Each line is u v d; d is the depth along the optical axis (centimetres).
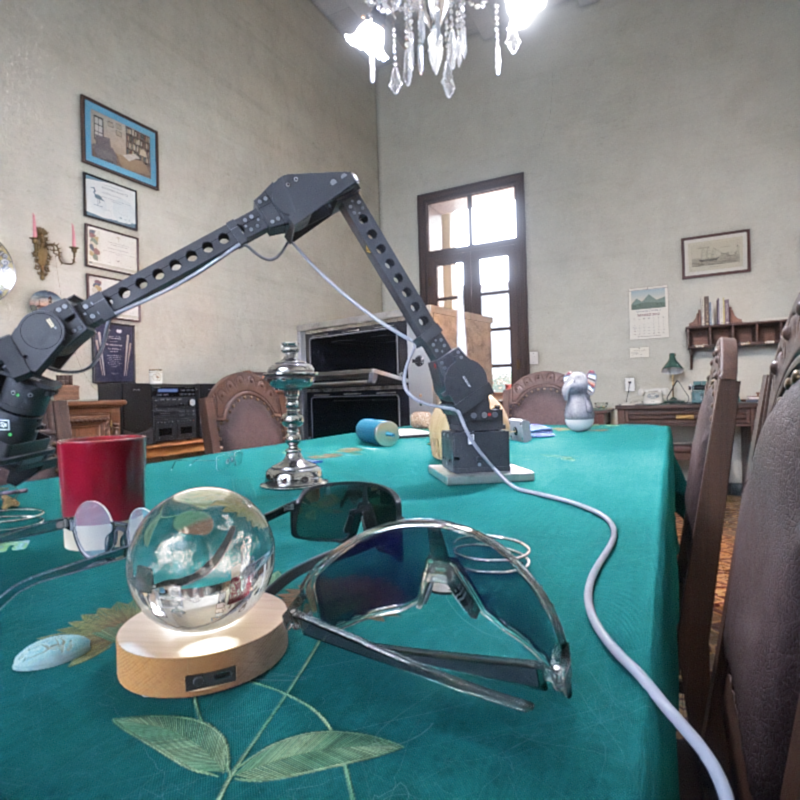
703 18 431.4
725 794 20.8
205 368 352.5
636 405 398.5
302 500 53.6
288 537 55.6
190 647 26.9
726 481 92.2
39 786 20.2
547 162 490.4
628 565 43.3
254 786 20.0
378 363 366.9
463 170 528.1
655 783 20.0
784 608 35.1
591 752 21.2
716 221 429.8
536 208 495.8
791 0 404.7
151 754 22.0
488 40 514.0
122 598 39.7
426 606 36.5
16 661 29.3
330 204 86.9
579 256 478.9
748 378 421.7
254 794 19.6
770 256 413.6
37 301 258.3
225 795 19.6
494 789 19.5
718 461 92.7
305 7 462.0
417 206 548.9
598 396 473.6
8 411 73.4
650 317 452.7
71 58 277.7
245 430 179.6
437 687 26.4
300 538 53.7
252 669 27.4
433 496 75.4
